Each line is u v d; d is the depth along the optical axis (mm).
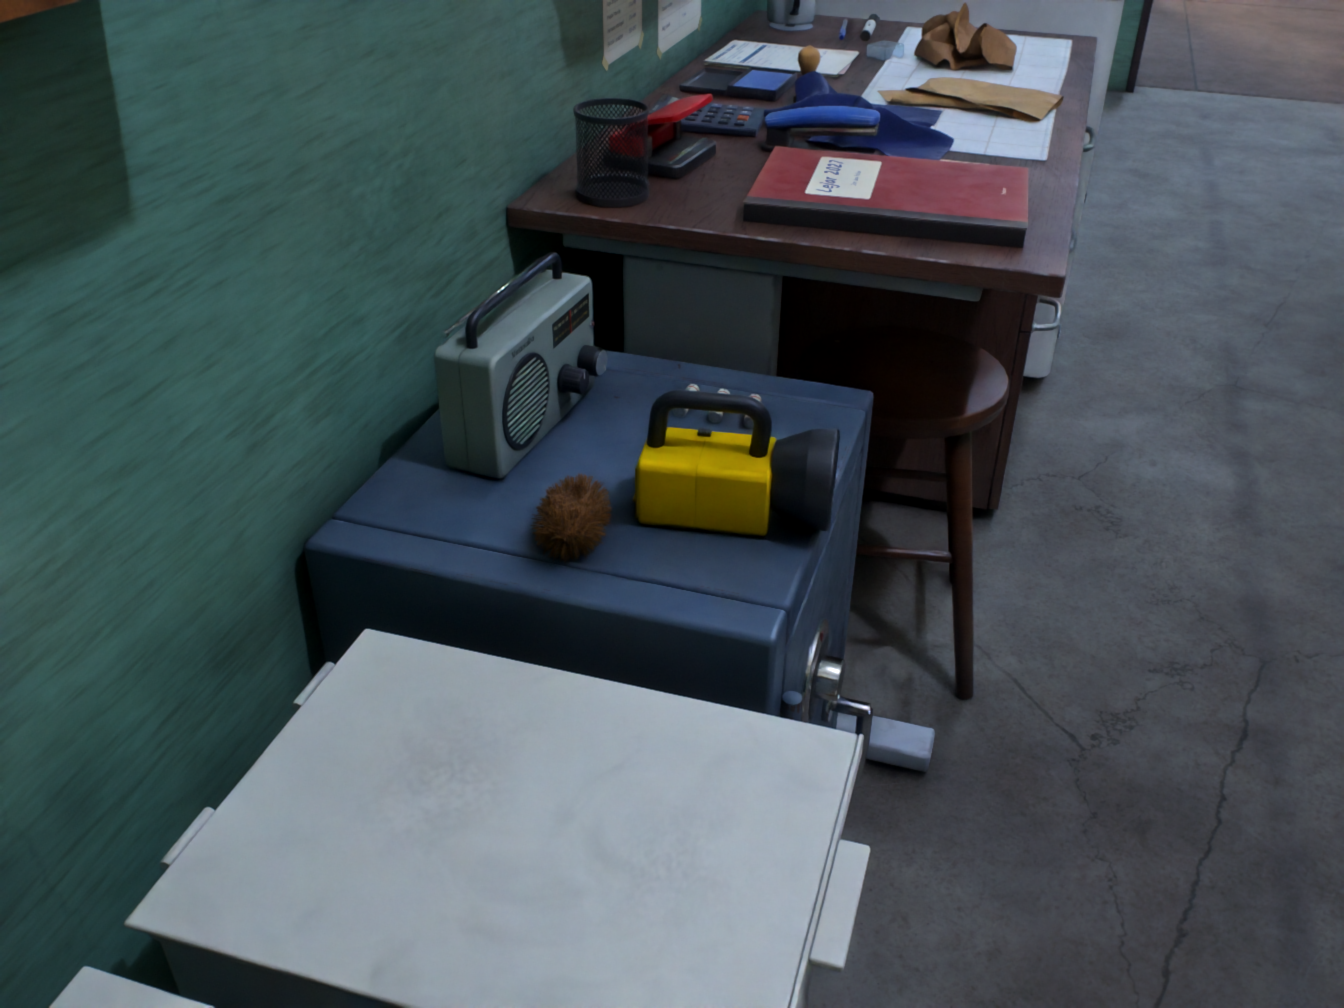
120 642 867
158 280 838
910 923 1451
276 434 1006
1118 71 4577
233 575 983
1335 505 2226
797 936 759
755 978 733
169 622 916
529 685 949
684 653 981
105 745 871
